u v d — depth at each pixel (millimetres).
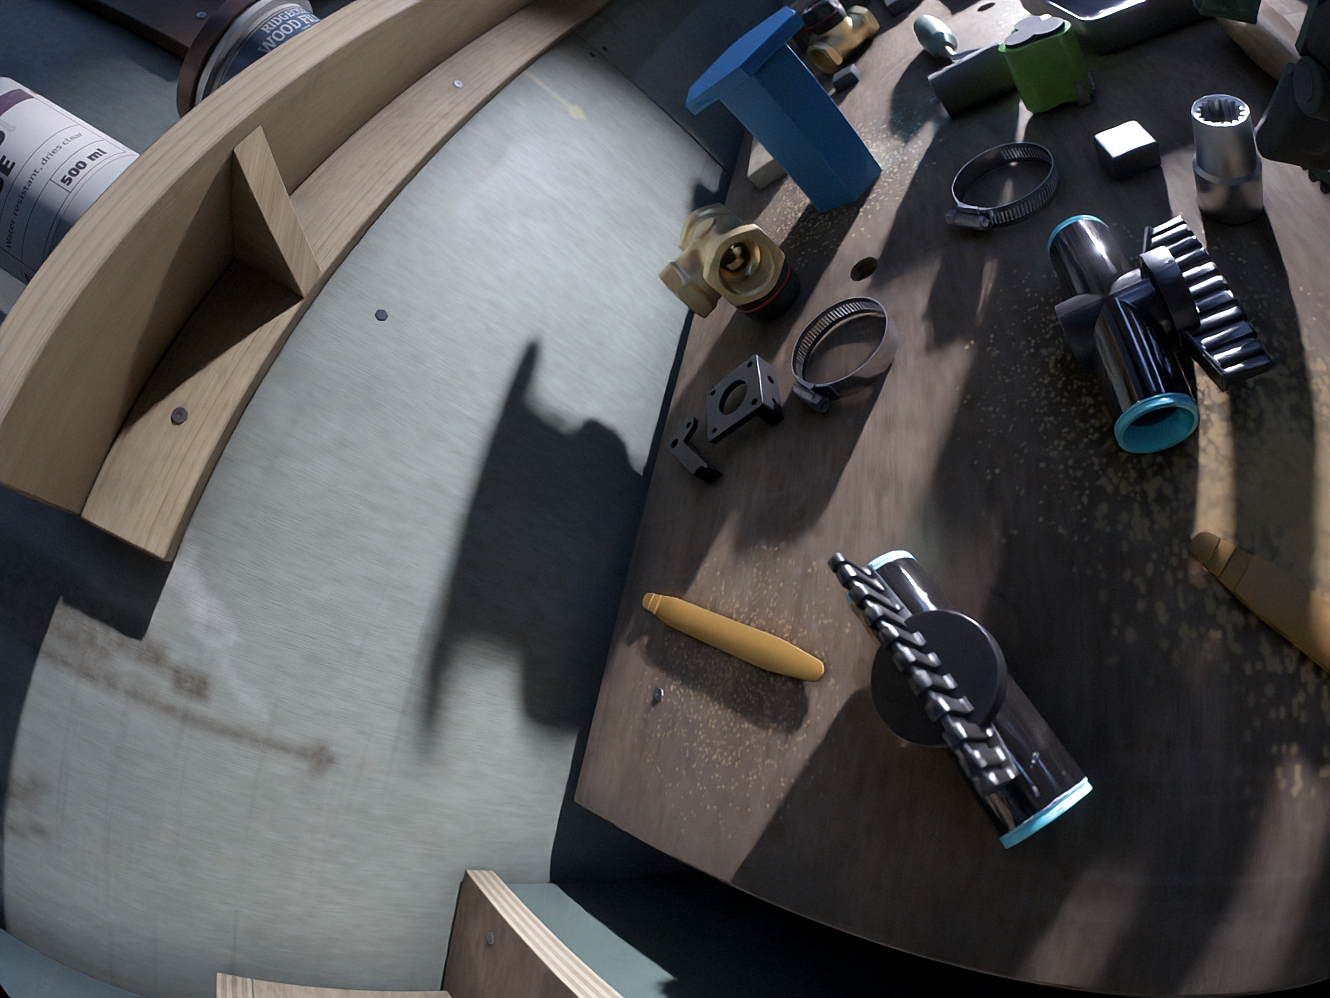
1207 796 73
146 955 84
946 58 287
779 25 212
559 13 351
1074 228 141
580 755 282
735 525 256
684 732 218
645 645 266
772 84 243
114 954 71
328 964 147
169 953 94
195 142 97
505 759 249
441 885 203
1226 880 57
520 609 276
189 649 152
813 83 248
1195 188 126
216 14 101
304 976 136
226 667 163
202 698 151
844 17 385
